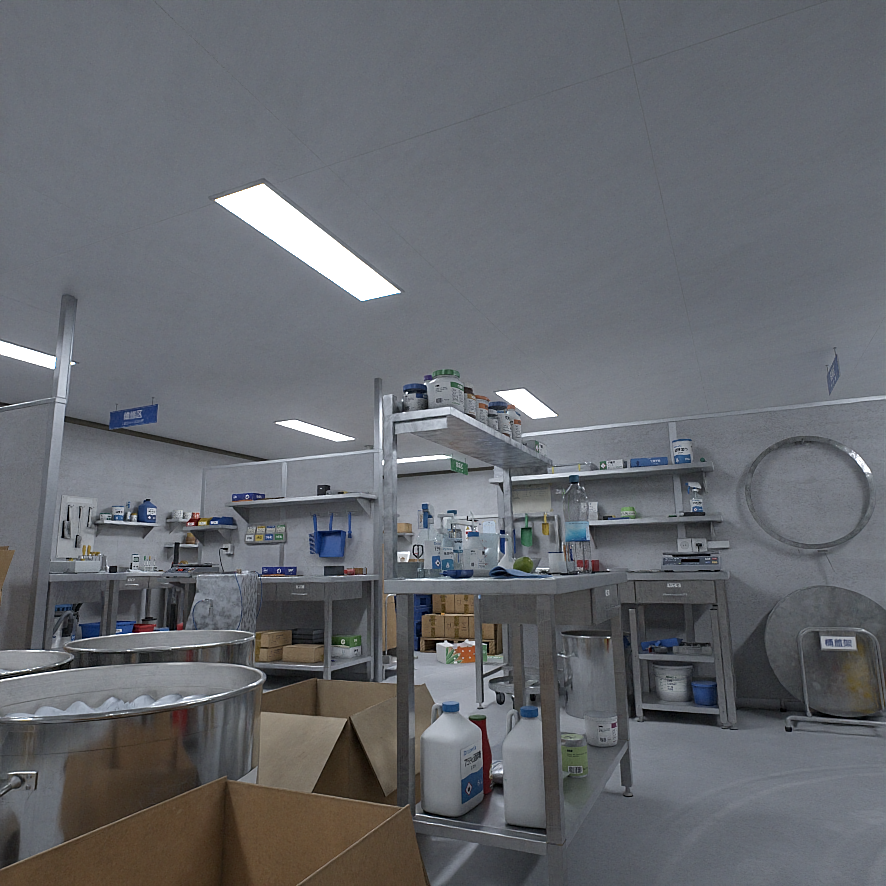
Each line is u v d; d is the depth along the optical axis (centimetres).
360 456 519.2
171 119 220.9
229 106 215.2
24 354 452.5
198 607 330.5
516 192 267.8
